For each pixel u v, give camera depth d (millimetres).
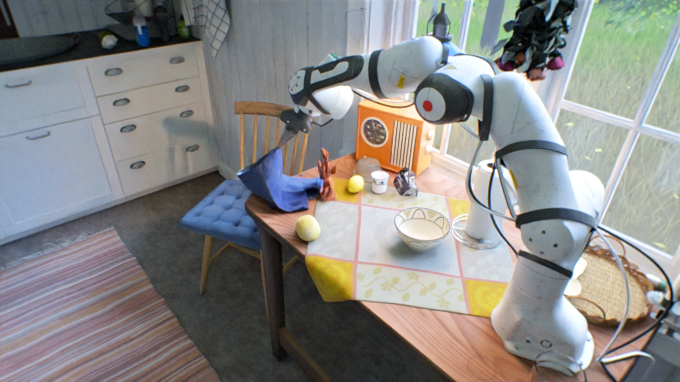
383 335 1966
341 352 1886
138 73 2458
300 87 1116
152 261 2330
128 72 2421
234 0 2195
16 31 2498
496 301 1128
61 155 2385
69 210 2532
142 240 2472
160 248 2419
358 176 1526
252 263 2337
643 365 1248
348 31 1643
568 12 1102
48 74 2180
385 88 996
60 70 2206
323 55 1829
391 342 1936
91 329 1947
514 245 1320
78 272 2240
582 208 809
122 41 2536
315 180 1551
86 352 1847
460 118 864
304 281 2235
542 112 820
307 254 1258
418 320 1071
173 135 2756
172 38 2619
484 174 1220
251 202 1474
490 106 828
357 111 1770
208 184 2978
